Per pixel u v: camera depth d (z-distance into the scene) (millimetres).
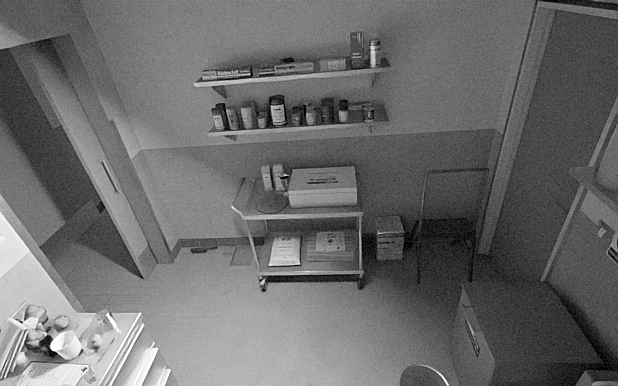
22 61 3184
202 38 2290
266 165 2609
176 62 2391
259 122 2329
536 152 2153
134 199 2819
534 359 1450
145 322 2683
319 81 2401
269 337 2466
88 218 3850
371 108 2248
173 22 2245
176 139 2736
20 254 1726
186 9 2196
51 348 1472
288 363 2285
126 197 2828
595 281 1565
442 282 2742
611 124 1433
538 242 2176
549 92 1992
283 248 2872
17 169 3038
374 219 2980
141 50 2360
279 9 2161
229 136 2533
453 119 2493
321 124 2301
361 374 2177
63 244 3494
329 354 2312
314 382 2162
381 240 2855
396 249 2907
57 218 3437
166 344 2497
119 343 1576
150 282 3050
